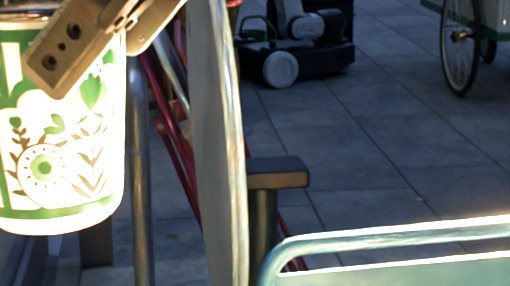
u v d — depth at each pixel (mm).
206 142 1576
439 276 935
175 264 3015
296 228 3285
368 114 4762
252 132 4492
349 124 4586
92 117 387
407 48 6413
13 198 393
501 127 4447
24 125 379
